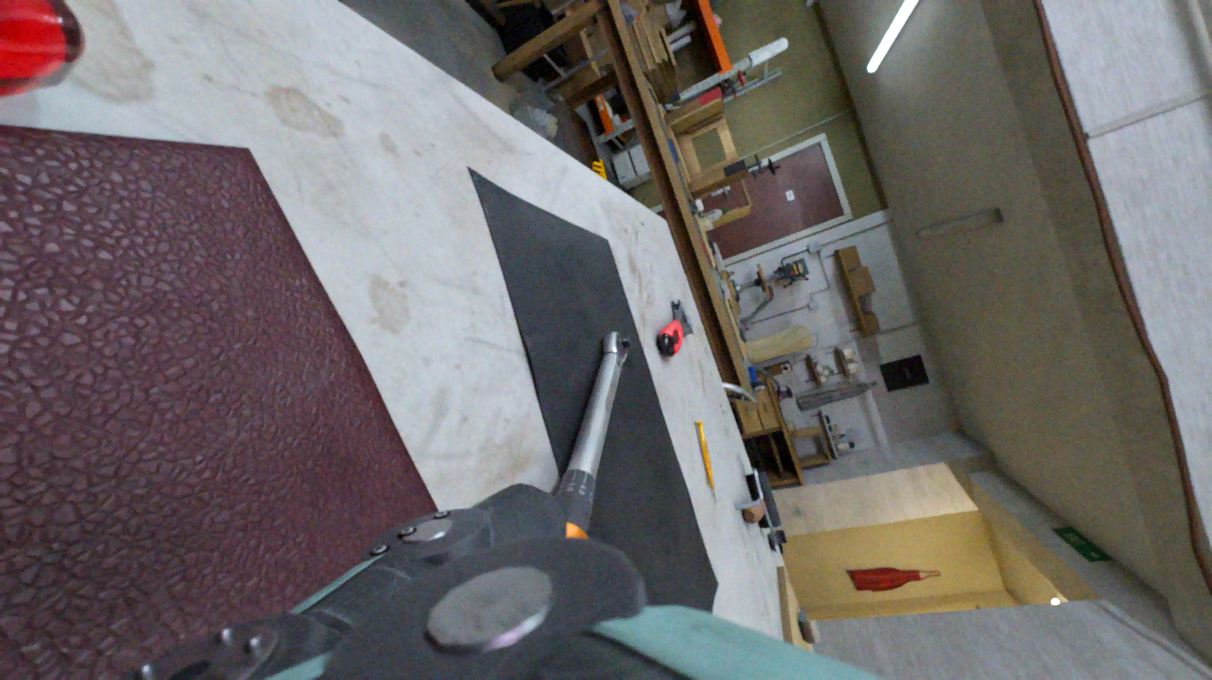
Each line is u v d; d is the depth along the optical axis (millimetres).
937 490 3861
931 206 3311
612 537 264
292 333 123
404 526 93
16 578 69
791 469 4489
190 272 105
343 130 168
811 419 4691
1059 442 2668
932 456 3958
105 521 80
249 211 124
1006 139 2234
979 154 2503
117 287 92
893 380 4368
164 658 51
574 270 346
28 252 82
